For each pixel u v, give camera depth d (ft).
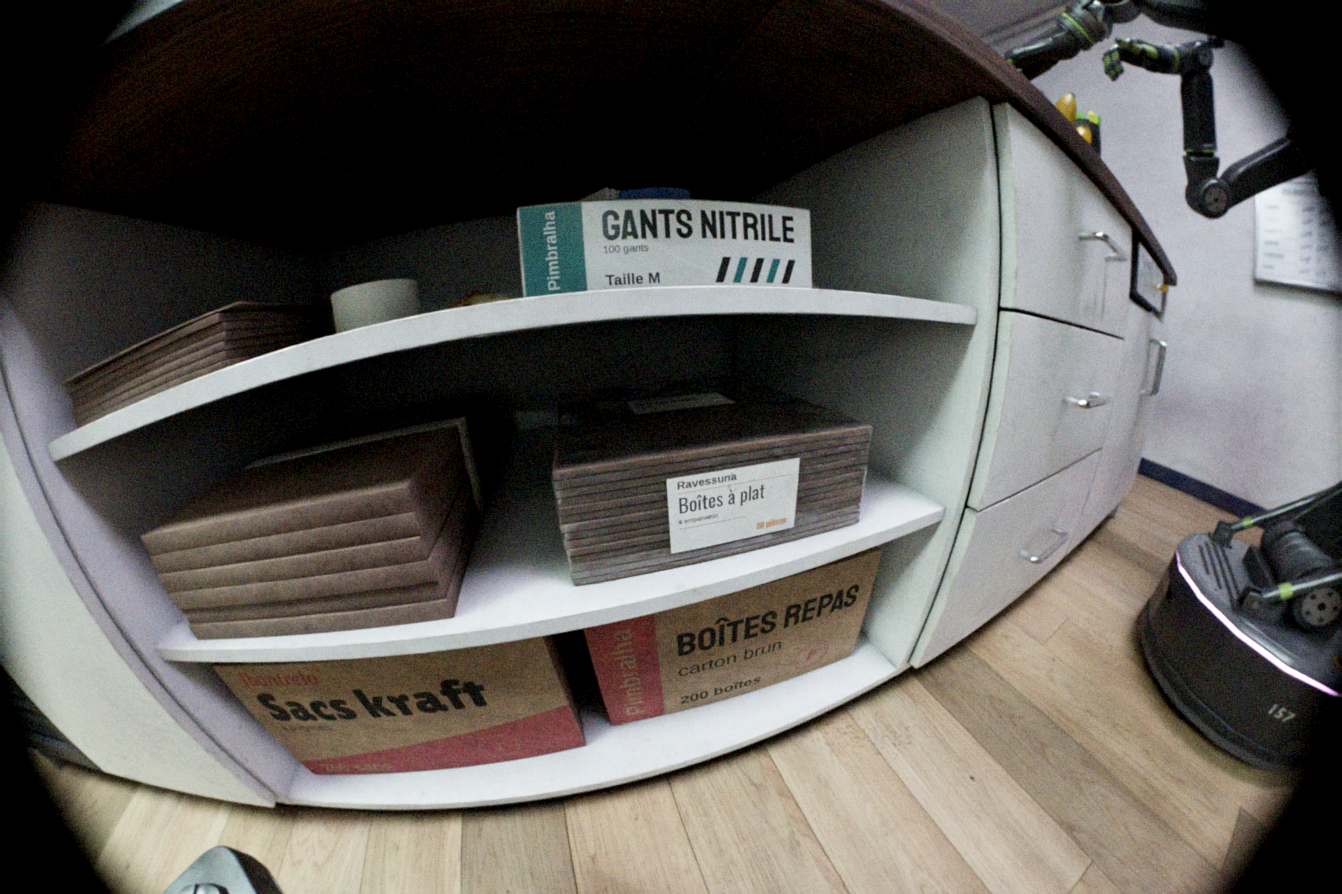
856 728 1.642
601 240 0.758
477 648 1.025
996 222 0.850
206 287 0.878
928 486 1.352
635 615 0.980
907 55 0.604
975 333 1.029
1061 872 0.599
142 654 0.467
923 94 0.771
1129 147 2.388
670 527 1.018
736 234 0.814
